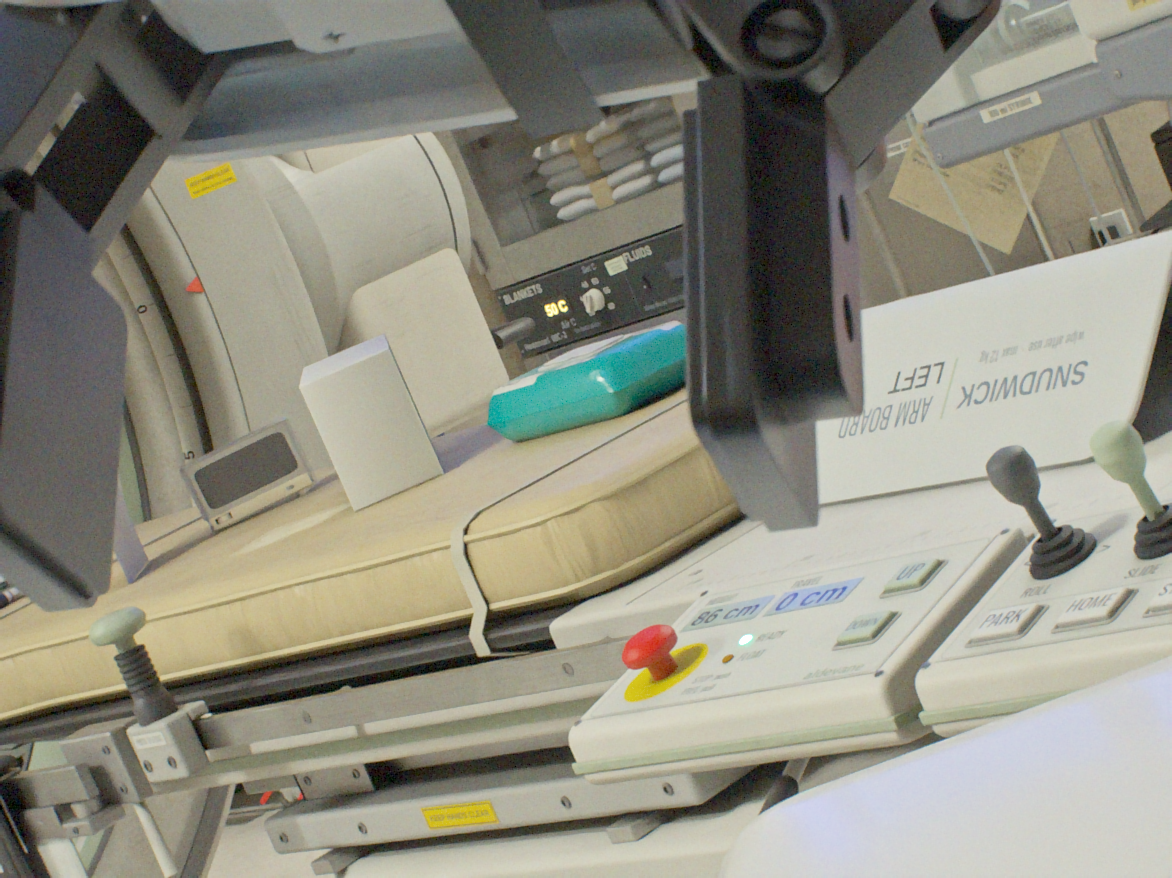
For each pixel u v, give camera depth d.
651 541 1.979
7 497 0.318
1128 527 1.477
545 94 0.352
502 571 2.016
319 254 4.388
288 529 2.462
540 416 2.322
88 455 0.339
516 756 2.178
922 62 0.323
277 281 4.261
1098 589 1.430
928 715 1.466
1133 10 2.065
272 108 0.374
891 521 1.805
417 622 2.107
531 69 0.347
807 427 0.319
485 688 1.968
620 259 5.518
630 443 2.078
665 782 1.960
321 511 2.503
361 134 0.366
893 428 1.913
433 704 2.016
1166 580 1.393
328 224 4.399
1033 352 1.811
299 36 0.353
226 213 4.227
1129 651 1.359
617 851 1.990
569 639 1.951
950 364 1.886
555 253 5.639
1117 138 5.533
